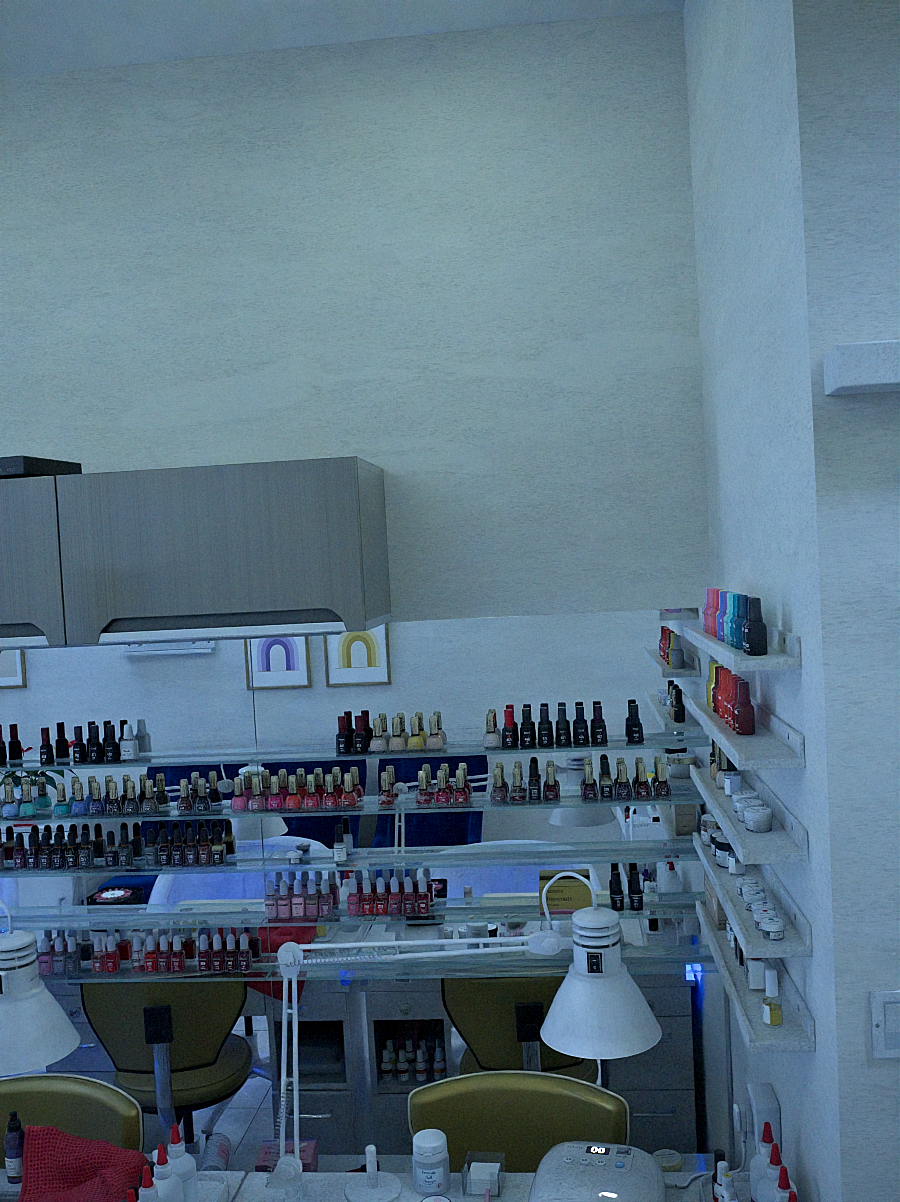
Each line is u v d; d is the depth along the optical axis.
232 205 2.342
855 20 1.294
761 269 1.580
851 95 1.298
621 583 2.298
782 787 1.620
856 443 1.314
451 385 2.314
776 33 1.395
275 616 2.048
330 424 2.341
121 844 2.374
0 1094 2.156
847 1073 1.345
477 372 2.308
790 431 1.445
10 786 2.392
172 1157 1.685
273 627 2.035
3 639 2.085
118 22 2.165
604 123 2.262
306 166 2.324
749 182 1.634
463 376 2.311
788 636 1.489
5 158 2.384
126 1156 1.870
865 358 1.243
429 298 2.311
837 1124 1.359
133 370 2.377
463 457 2.318
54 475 2.155
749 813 1.574
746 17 1.584
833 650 1.326
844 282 1.307
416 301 2.314
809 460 1.346
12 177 2.385
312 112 2.318
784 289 1.435
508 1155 2.061
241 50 2.315
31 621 2.077
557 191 2.277
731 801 1.773
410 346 2.319
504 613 2.323
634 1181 1.669
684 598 2.287
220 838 2.352
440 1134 1.830
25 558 2.073
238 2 2.115
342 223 2.321
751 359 1.696
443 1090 2.070
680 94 2.246
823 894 1.383
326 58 2.310
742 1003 1.604
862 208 1.302
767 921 1.502
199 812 2.391
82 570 2.063
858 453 1.314
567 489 2.300
